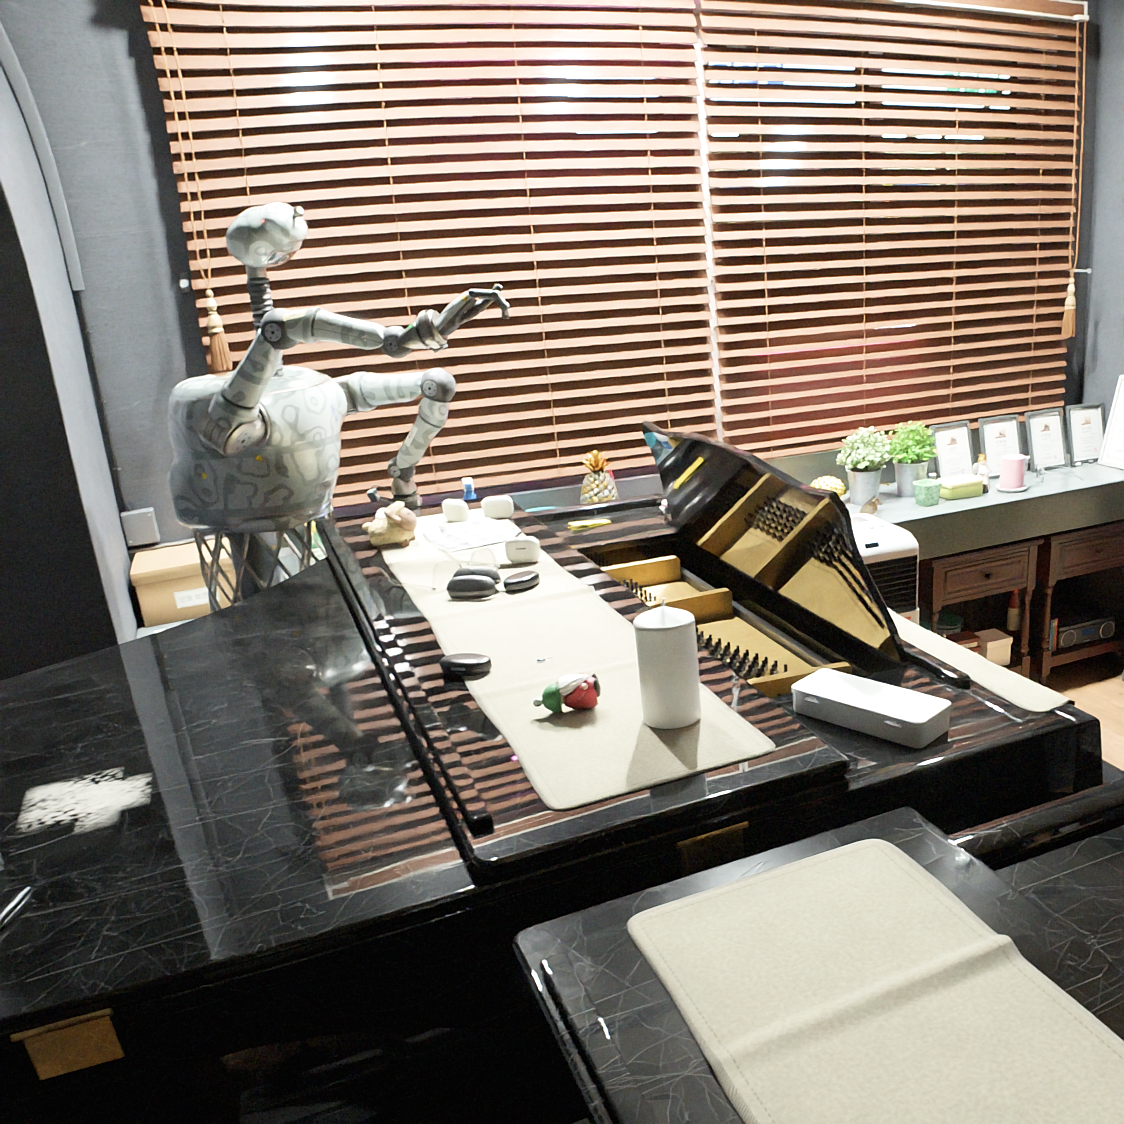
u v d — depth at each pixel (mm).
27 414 1931
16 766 1234
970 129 3297
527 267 2827
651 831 1058
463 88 2598
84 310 2398
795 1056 732
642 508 2480
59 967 873
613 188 2865
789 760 1139
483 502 2132
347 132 2508
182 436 2035
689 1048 745
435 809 1115
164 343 2514
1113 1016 760
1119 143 3486
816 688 1374
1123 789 1149
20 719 1364
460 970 1006
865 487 3325
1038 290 3629
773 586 1868
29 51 2205
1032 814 1106
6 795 1166
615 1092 693
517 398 2922
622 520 2362
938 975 799
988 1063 720
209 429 1902
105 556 2206
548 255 2834
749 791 1088
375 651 1490
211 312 2458
